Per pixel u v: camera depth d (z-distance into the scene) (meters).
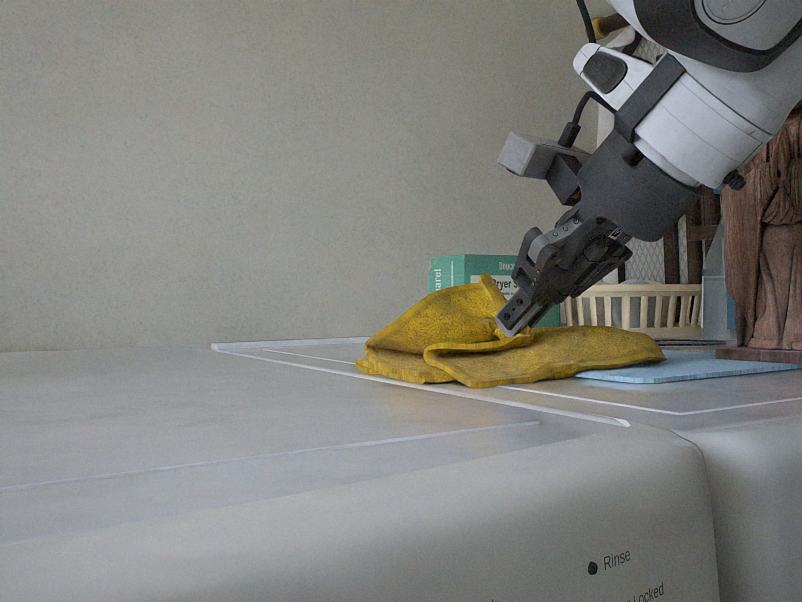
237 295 1.085
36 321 0.953
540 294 0.577
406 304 1.230
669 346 0.892
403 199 1.225
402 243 1.225
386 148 1.208
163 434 0.330
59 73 0.963
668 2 0.413
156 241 1.027
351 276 1.178
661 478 0.291
